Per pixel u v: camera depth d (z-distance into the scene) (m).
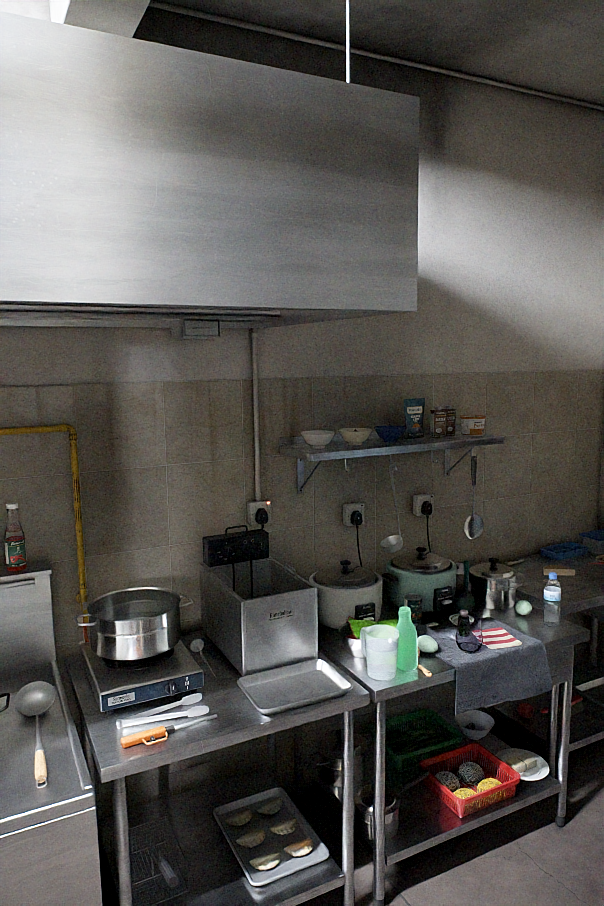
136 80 1.264
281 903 1.989
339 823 2.602
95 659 2.066
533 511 3.233
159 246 1.323
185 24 2.204
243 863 2.138
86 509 2.251
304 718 1.904
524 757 2.622
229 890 2.033
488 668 2.207
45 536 2.201
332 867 2.120
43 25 1.181
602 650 3.500
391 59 2.543
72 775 1.652
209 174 1.350
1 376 2.084
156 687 1.926
